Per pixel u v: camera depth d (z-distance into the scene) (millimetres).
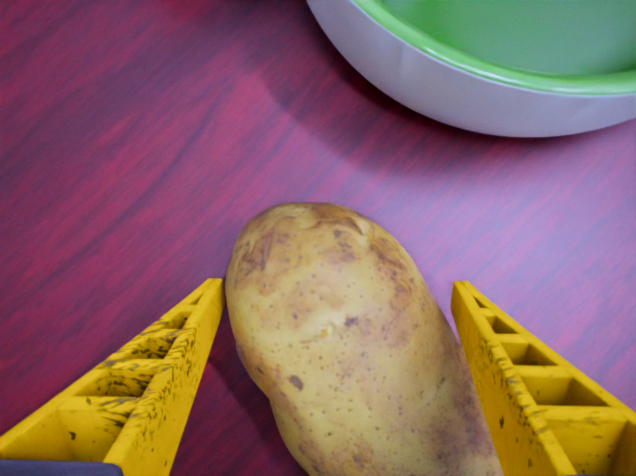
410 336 119
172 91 173
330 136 169
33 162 172
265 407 160
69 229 169
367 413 114
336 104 171
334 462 116
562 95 113
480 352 108
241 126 171
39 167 172
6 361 165
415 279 128
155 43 175
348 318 115
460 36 163
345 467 115
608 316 160
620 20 162
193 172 170
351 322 115
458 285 131
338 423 114
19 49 177
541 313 161
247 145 170
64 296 166
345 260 118
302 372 115
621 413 83
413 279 127
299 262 117
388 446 113
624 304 160
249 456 159
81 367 164
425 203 166
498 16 163
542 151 167
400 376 116
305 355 115
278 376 117
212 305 126
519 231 164
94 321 165
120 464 73
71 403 86
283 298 116
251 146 170
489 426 102
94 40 176
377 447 113
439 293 162
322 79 172
